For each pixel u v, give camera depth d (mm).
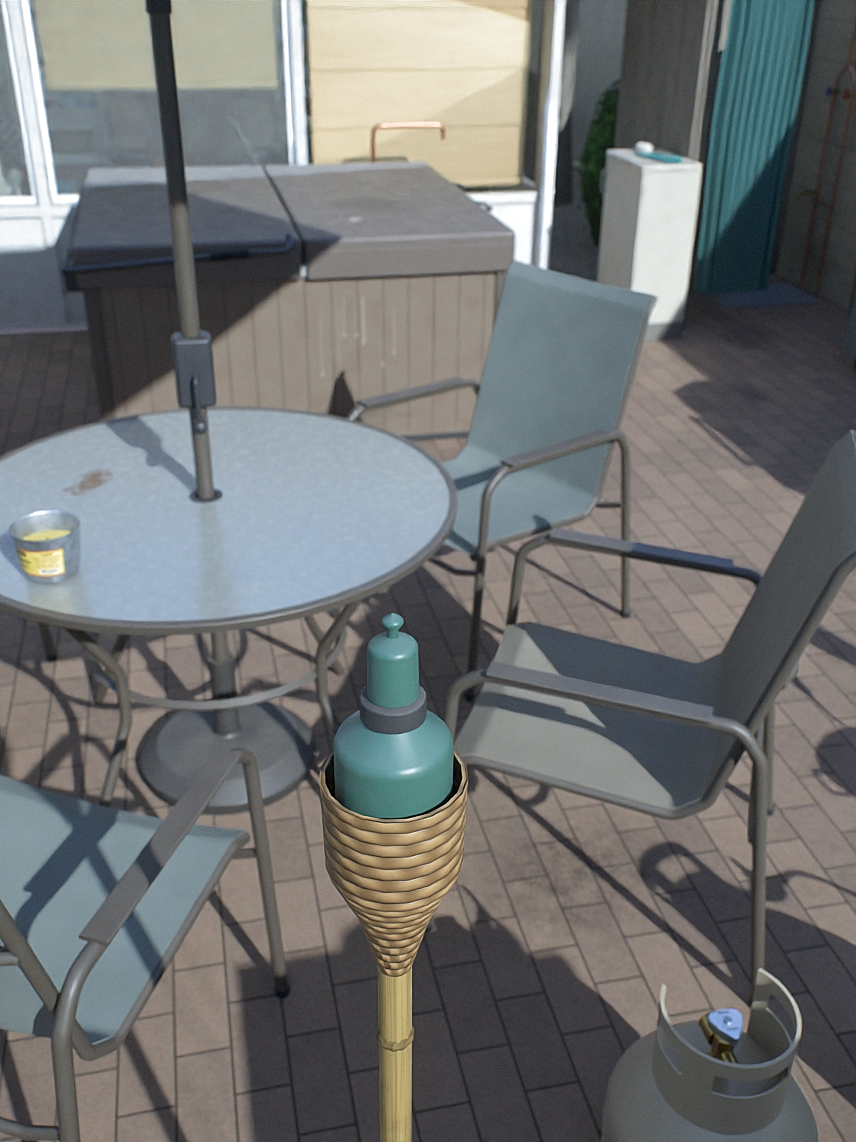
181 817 1681
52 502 2464
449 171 6196
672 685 2452
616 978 2252
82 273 4078
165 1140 1944
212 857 1921
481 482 3388
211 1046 2106
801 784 2781
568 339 3249
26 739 2909
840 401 5150
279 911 2398
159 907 1843
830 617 3479
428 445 4658
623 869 2516
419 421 4657
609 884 2476
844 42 6268
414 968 2268
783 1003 1663
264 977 2245
